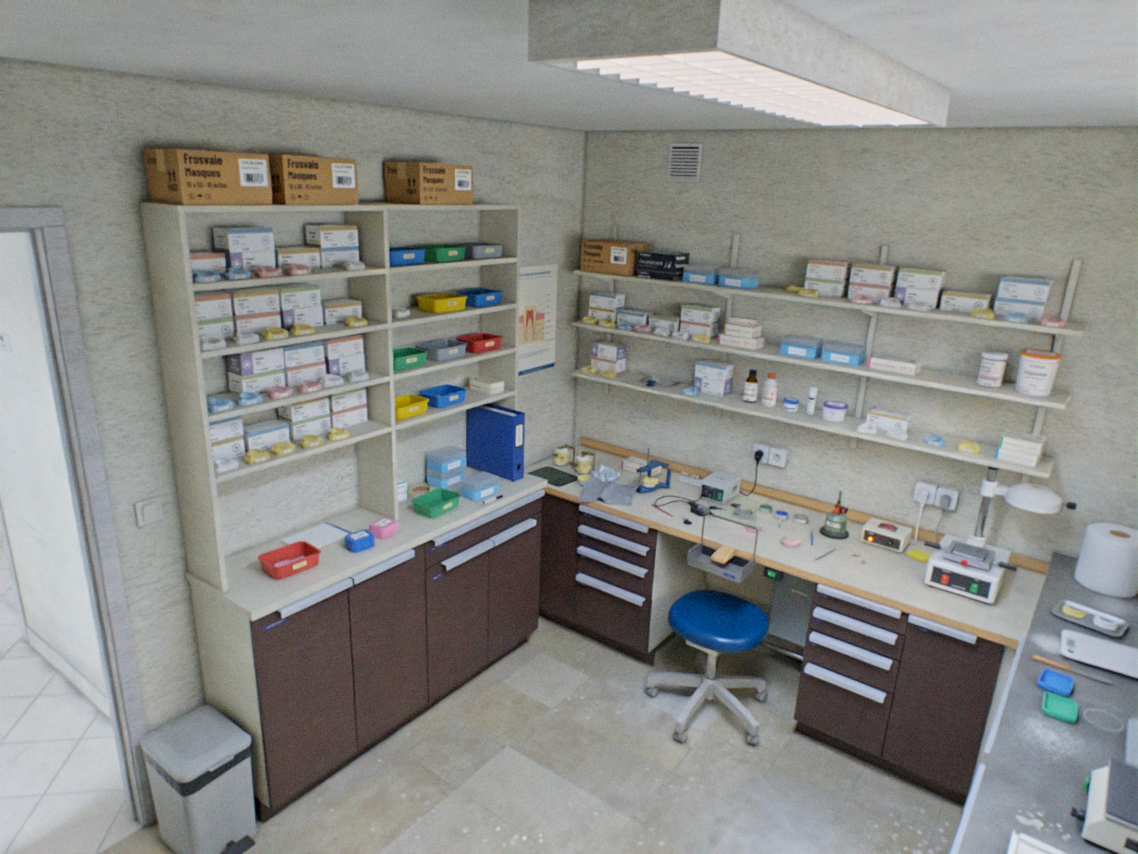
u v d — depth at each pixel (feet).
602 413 13.773
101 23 4.623
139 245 7.457
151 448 7.980
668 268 11.589
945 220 9.764
